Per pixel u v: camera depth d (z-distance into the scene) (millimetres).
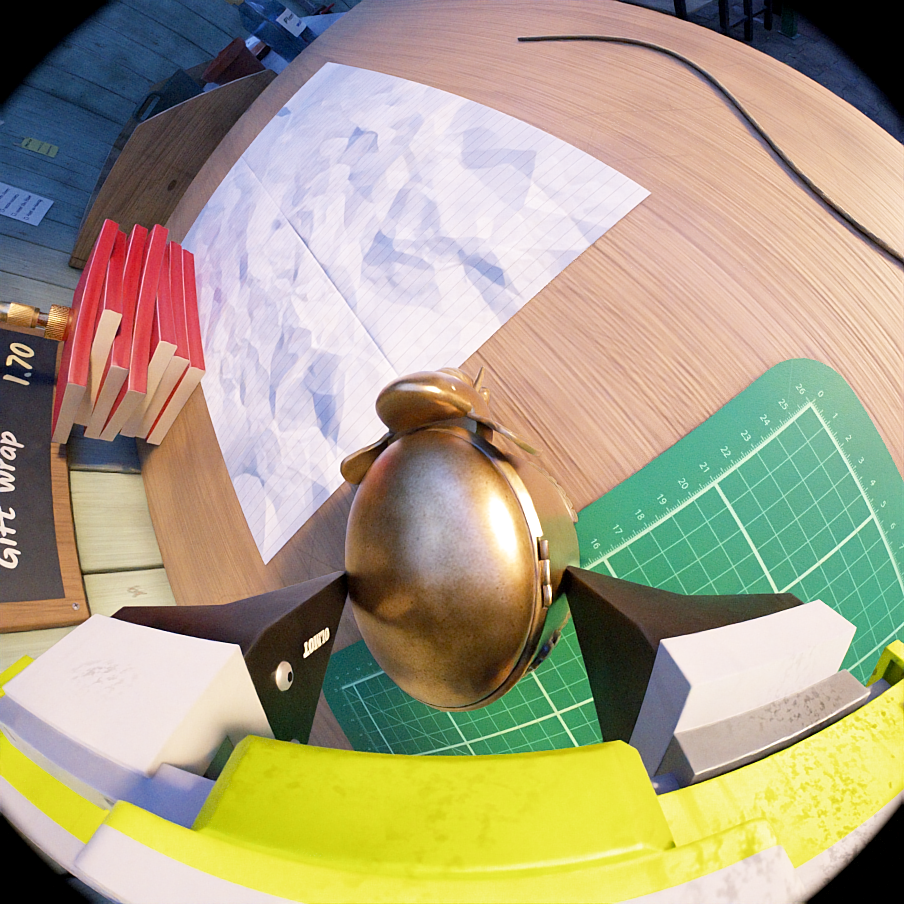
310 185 247
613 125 144
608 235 146
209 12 693
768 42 614
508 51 175
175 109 332
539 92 163
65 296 377
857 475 92
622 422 142
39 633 180
